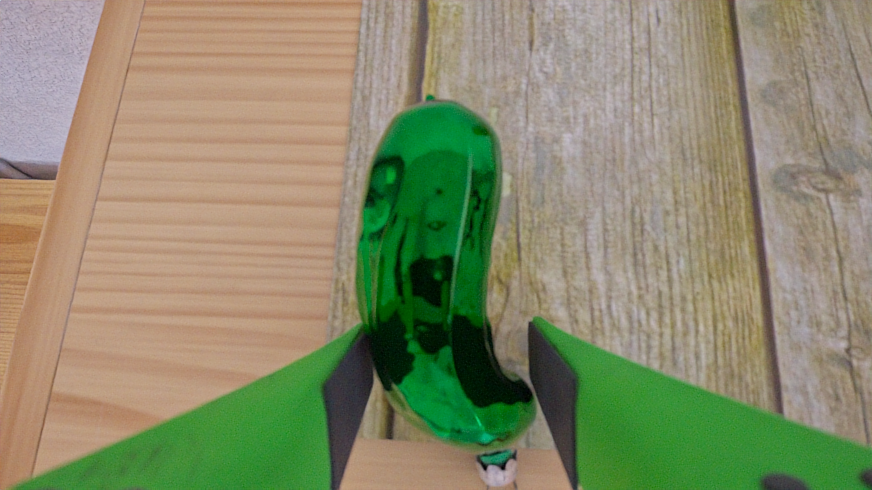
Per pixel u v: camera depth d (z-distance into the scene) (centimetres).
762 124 19.4
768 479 5.7
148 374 18.0
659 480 6.6
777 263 18.0
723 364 17.1
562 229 18.7
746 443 6.7
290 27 21.6
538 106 20.0
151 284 18.8
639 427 7.7
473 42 20.9
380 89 20.5
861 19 20.5
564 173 19.2
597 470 8.9
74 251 19.3
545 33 20.9
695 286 17.9
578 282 18.1
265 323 18.3
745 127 19.4
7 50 50.2
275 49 21.4
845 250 18.0
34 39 48.4
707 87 20.0
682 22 20.8
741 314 17.6
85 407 17.7
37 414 17.7
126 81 21.3
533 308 17.9
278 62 21.2
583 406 9.9
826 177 18.8
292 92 20.8
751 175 18.9
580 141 19.6
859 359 17.0
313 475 9.5
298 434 8.9
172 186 19.9
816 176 18.8
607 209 18.8
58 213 19.8
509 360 17.5
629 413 8.2
